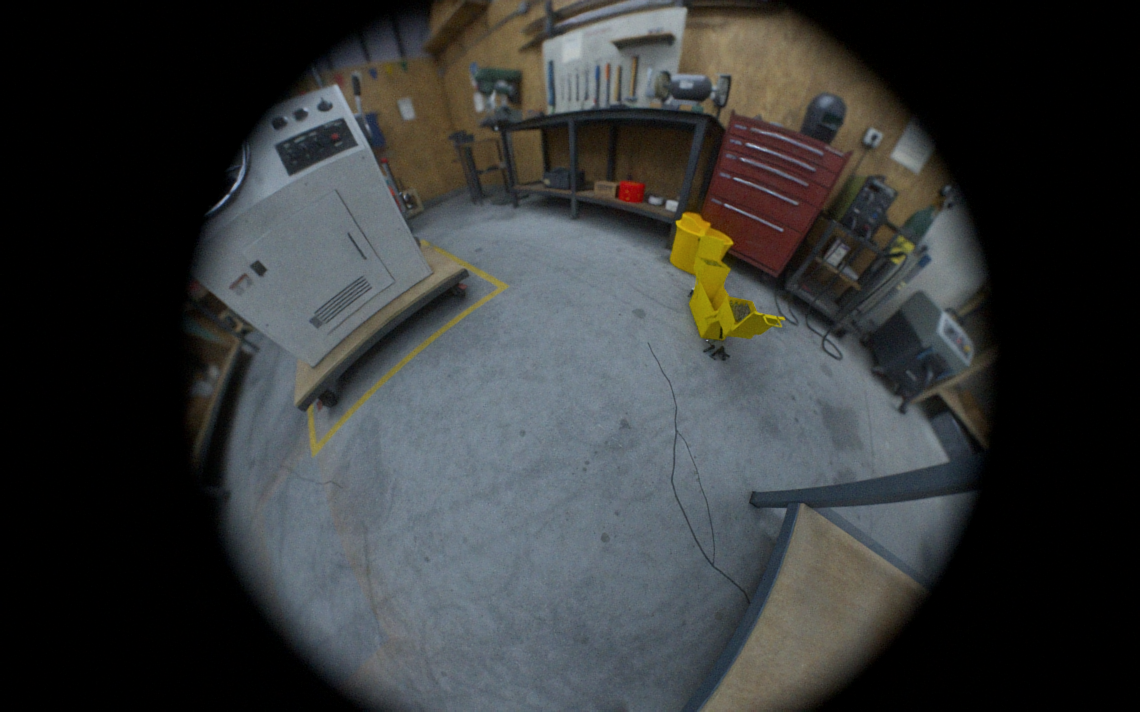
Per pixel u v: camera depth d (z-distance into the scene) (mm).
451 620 294
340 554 316
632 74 727
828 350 845
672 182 1375
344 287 535
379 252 599
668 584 378
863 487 188
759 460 554
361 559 330
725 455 573
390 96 1071
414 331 868
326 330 534
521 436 612
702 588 361
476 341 826
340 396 646
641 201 1282
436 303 986
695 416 652
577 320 893
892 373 612
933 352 375
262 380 649
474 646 261
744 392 700
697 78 514
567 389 707
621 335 848
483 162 2351
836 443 551
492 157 2193
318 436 527
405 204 604
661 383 723
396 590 307
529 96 1278
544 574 398
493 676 216
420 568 362
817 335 911
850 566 192
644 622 322
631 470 560
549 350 800
